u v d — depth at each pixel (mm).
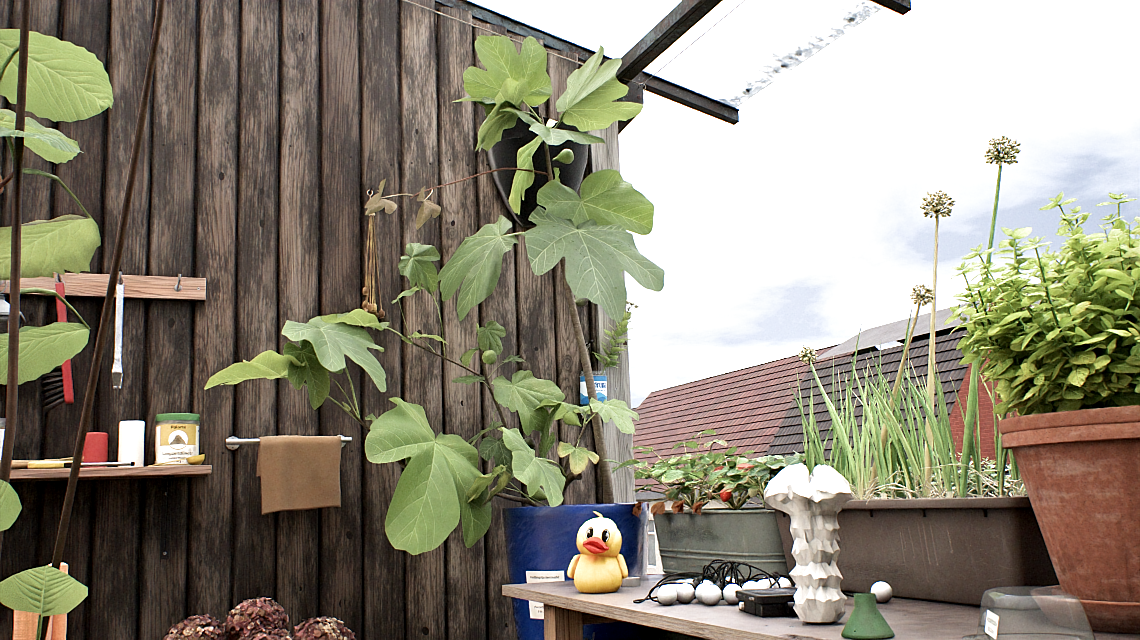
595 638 2395
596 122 2569
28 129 395
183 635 2326
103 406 2568
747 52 3070
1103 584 1271
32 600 287
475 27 3101
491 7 3127
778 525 2013
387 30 2992
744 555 2100
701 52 3123
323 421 2754
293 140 2842
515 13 3131
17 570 2442
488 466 2893
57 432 2520
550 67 3166
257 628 2431
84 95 464
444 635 2777
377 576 2733
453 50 3055
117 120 2688
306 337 2221
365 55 2960
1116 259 1310
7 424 317
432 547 2333
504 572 2855
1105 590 1269
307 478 2647
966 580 1568
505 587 2264
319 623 2419
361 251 2880
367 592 2723
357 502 2749
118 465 2403
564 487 2585
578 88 2514
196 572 2581
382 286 2863
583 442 3001
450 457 2485
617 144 3175
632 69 3136
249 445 2672
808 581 1417
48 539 2478
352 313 2397
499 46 2537
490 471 2892
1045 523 1345
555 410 2628
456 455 2502
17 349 325
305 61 2890
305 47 2896
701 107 3362
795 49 3003
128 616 2511
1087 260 1301
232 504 2653
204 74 2788
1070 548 1303
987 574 1528
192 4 2807
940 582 1619
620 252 2423
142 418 2609
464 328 2928
